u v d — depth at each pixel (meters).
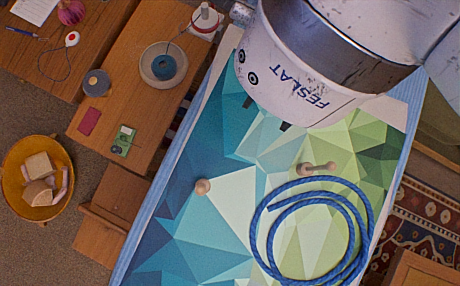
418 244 1.264
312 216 0.398
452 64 0.060
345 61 0.094
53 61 0.720
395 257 0.775
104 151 0.731
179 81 0.713
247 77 0.149
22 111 1.296
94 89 0.661
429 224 1.280
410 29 0.070
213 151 0.407
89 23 0.739
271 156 0.408
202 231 0.390
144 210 0.394
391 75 0.096
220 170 0.403
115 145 0.688
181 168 0.402
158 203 0.394
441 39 0.062
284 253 0.389
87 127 0.726
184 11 0.795
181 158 0.404
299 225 0.396
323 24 0.088
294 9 0.094
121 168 1.106
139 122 0.745
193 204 0.395
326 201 0.393
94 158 1.278
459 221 1.287
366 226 0.398
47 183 1.215
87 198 1.251
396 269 0.744
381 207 0.403
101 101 0.750
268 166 0.406
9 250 1.194
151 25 0.786
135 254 0.382
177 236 0.388
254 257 0.381
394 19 0.073
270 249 0.381
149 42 0.778
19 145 1.114
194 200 0.396
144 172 0.728
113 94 0.754
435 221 1.283
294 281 0.377
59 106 1.306
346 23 0.083
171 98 0.757
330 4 0.082
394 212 1.283
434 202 1.297
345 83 0.102
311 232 0.395
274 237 0.392
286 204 0.393
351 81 0.101
